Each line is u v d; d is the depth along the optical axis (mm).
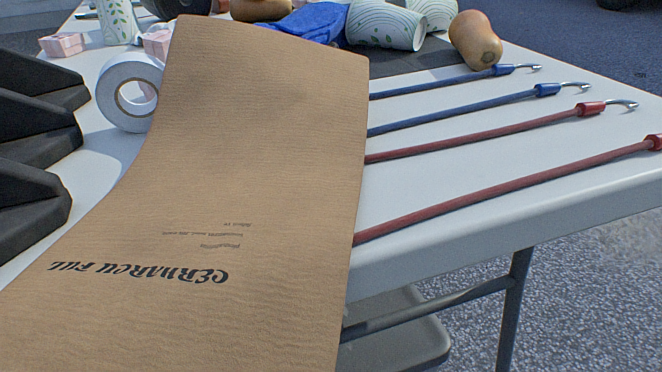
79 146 456
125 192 362
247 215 315
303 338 261
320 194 336
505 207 324
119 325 252
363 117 415
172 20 812
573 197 332
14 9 4473
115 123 462
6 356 239
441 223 314
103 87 440
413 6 677
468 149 401
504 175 360
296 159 378
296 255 279
